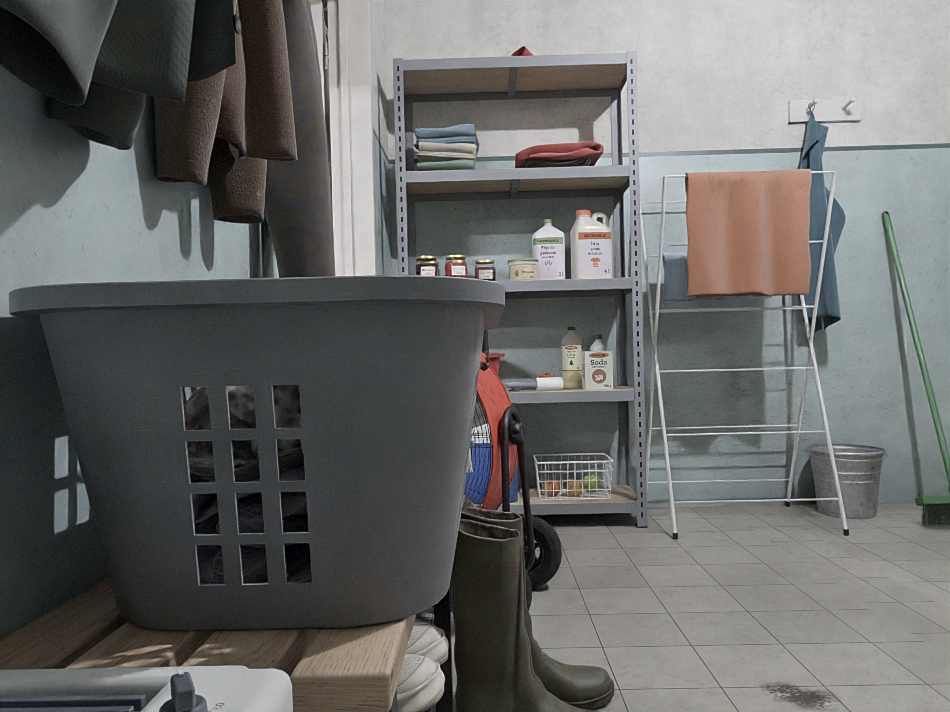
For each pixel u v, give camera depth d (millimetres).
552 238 2785
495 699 1167
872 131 2955
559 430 2983
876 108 2954
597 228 2746
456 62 2640
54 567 633
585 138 2974
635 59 2627
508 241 2981
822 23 2956
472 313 557
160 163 829
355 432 521
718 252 2470
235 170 989
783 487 2969
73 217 676
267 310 508
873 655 1498
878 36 2952
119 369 516
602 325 2977
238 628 547
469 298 518
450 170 2645
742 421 2970
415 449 537
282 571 539
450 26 2980
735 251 2476
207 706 348
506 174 2639
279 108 935
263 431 522
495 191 2965
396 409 524
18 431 589
